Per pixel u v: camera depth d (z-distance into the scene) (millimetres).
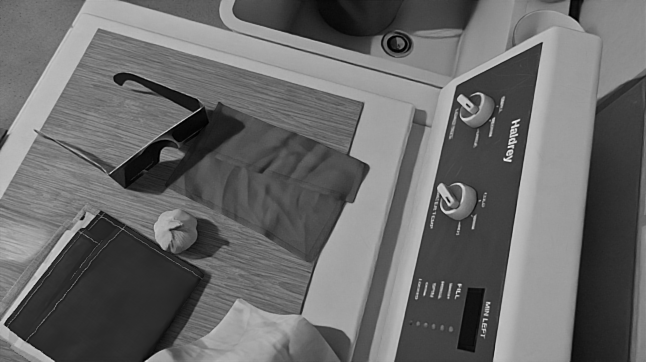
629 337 455
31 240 540
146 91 612
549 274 402
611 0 709
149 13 686
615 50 650
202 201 562
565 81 469
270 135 591
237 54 667
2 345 501
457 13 1154
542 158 439
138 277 514
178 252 522
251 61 637
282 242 548
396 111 618
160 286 510
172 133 550
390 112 617
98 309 500
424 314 481
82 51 633
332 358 494
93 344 488
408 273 536
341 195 571
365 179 583
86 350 486
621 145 563
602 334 495
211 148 584
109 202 559
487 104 516
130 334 492
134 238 537
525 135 460
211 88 617
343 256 549
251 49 671
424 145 627
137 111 602
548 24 734
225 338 480
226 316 511
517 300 394
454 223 499
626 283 481
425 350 458
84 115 597
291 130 600
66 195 560
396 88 656
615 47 653
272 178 575
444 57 1109
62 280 512
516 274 403
